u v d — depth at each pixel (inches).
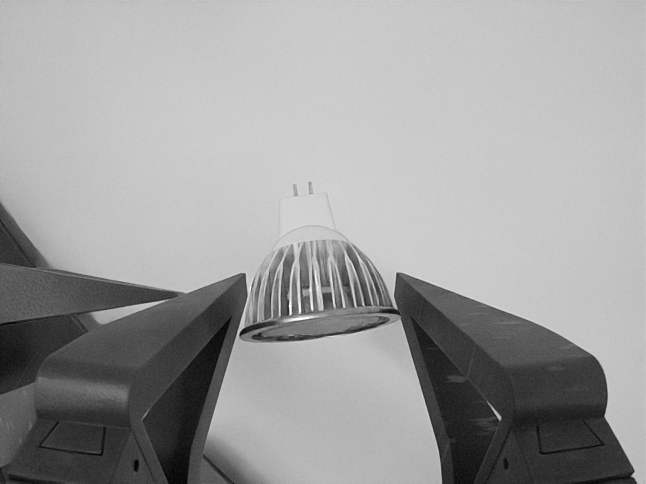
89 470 2.39
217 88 14.39
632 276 11.55
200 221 14.23
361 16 13.56
